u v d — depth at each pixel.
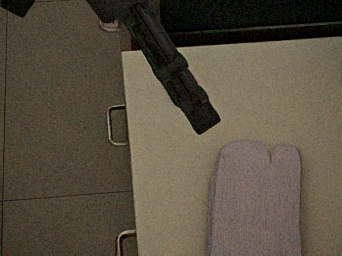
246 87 1.067
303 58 1.097
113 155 1.973
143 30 0.792
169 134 1.022
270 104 1.050
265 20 1.204
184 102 0.827
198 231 0.939
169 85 0.823
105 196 1.904
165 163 0.996
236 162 0.975
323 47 1.109
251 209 0.936
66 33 2.215
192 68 1.087
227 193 0.949
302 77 1.077
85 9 2.269
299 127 1.028
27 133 2.014
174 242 0.931
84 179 1.932
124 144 1.698
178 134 1.022
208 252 0.909
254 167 0.971
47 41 2.198
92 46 2.186
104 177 1.935
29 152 1.979
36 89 2.098
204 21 1.238
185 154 1.004
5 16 2.254
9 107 2.063
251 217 0.930
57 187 1.919
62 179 1.932
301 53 1.103
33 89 2.098
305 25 1.203
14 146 1.990
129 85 1.070
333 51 1.105
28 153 1.978
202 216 0.951
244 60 1.095
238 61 1.094
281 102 1.052
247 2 1.262
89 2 0.768
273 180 0.960
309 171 0.988
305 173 0.986
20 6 0.807
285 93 1.061
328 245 0.928
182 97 0.828
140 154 1.004
